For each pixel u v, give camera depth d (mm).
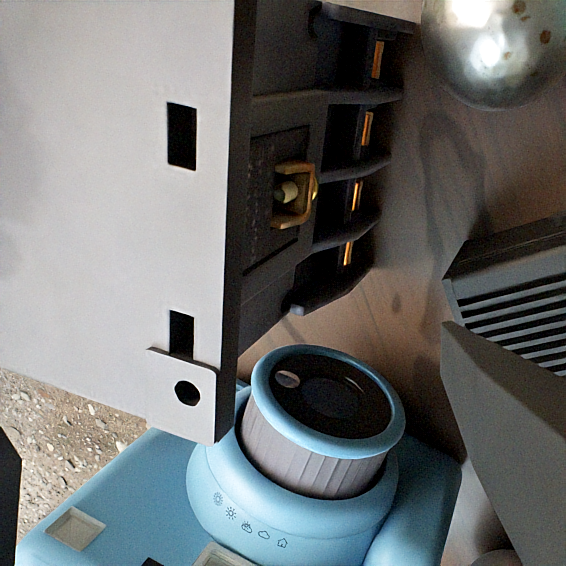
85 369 119
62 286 111
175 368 109
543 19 132
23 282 113
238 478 174
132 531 173
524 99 149
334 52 155
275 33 117
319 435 167
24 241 108
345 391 192
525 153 182
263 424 174
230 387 115
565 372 163
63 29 88
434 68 151
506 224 193
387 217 204
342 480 177
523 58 137
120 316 110
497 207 192
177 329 110
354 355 233
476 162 187
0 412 1816
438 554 191
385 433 180
